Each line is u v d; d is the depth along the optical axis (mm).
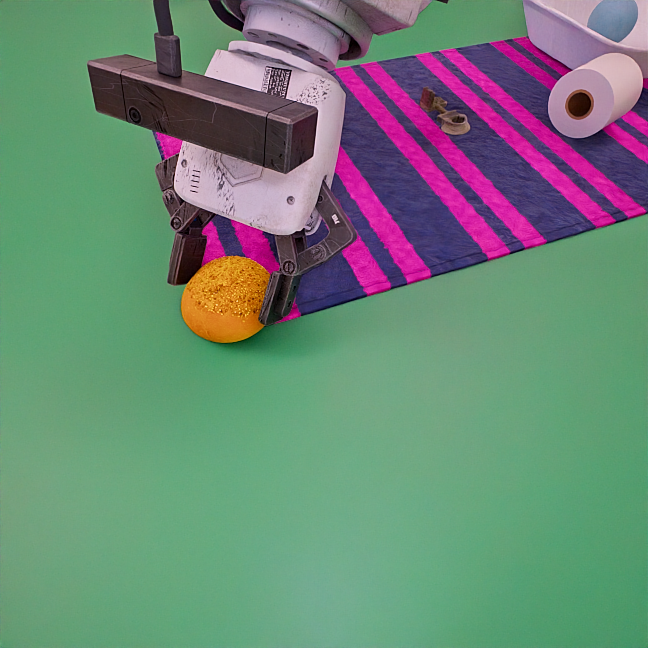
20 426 305
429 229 419
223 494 282
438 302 374
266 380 329
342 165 472
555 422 315
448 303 374
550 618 248
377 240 409
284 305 319
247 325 327
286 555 263
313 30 265
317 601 250
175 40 221
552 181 464
